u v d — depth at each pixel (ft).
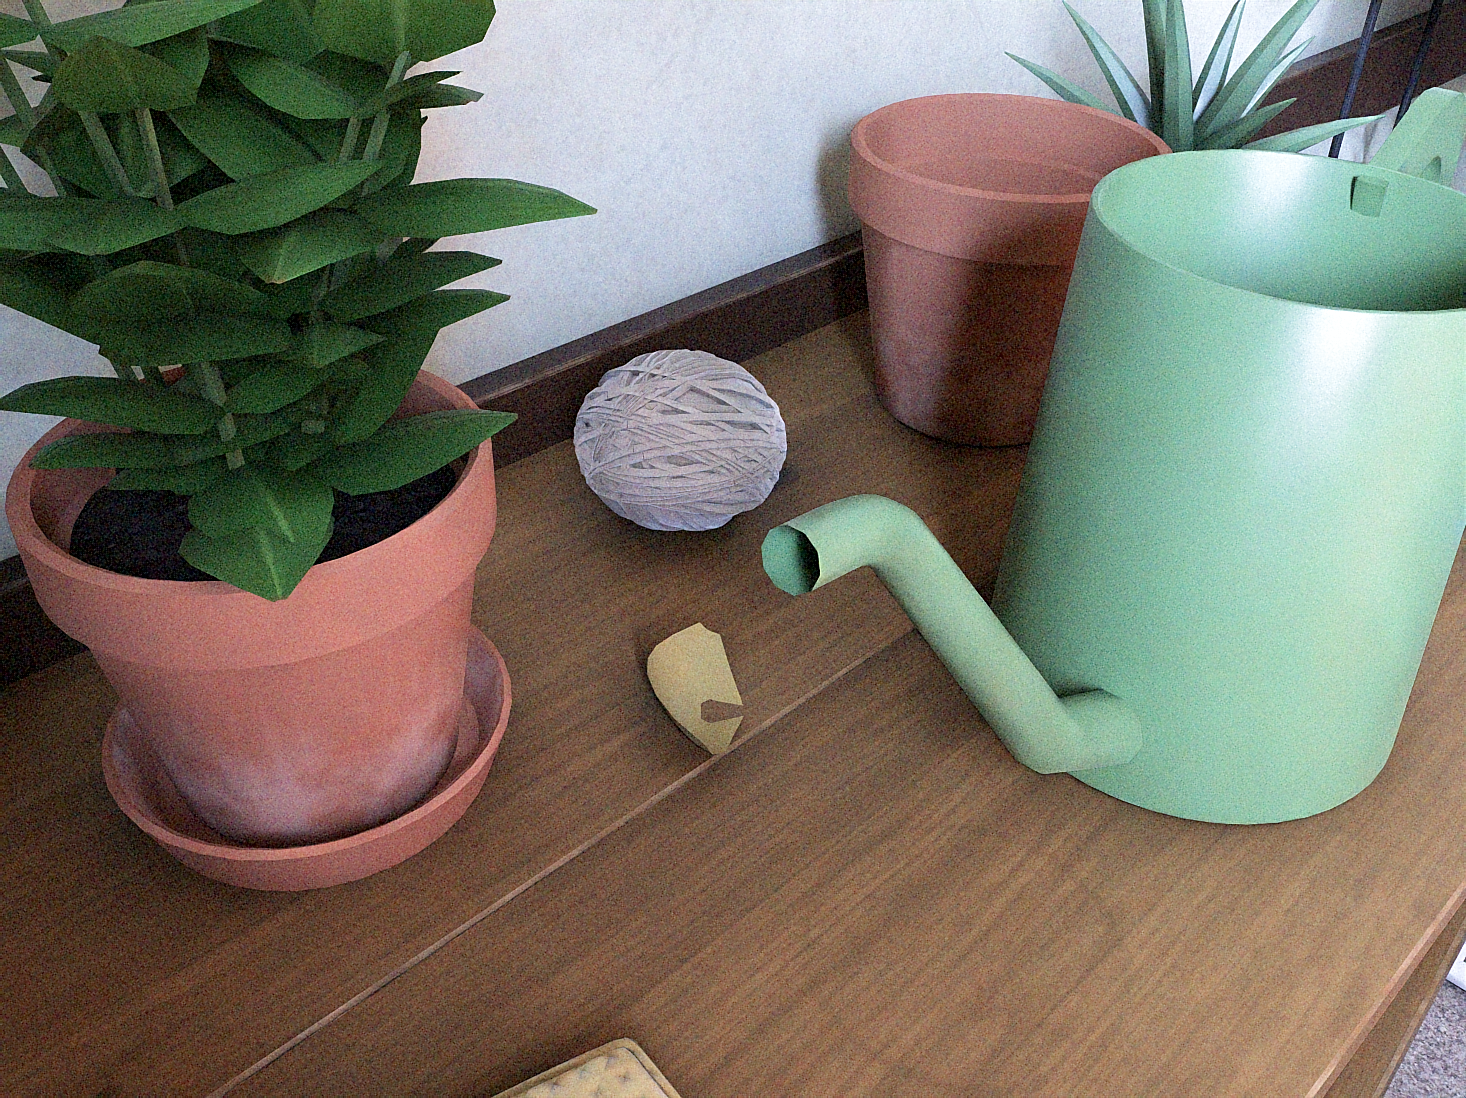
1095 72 2.353
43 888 1.113
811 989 1.051
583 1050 1.002
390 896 1.115
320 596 0.930
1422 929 1.115
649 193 1.718
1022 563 1.241
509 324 1.645
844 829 1.190
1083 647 1.178
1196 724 1.147
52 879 1.121
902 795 1.225
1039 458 1.198
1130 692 1.161
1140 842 1.186
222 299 0.855
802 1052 1.006
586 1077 0.910
